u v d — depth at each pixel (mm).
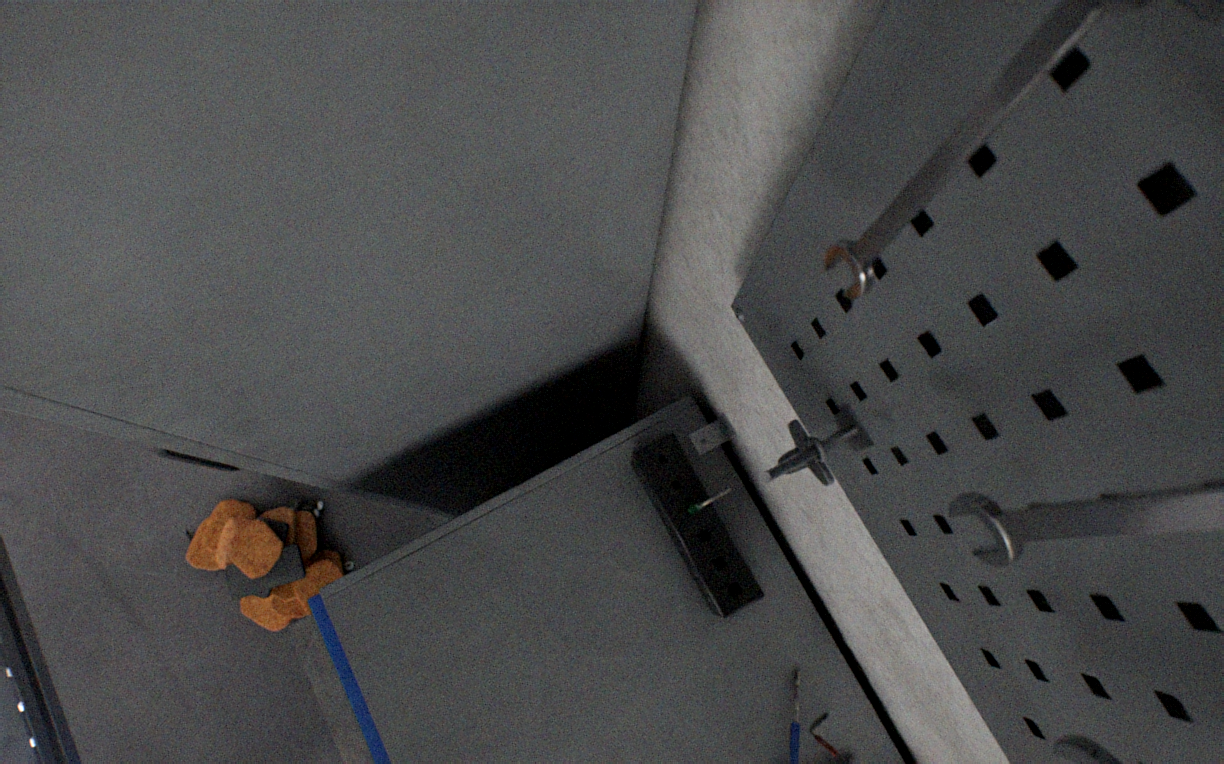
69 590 1477
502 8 265
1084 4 122
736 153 381
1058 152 174
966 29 182
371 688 649
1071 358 203
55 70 204
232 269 327
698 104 396
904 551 381
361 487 795
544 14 278
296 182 295
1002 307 219
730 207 424
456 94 294
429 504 1085
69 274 279
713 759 630
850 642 647
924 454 309
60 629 1459
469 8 257
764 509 705
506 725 640
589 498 684
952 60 191
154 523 1505
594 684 646
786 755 630
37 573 1486
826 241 299
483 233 411
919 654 494
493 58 286
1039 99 172
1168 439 185
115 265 287
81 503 1517
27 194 237
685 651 651
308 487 1517
